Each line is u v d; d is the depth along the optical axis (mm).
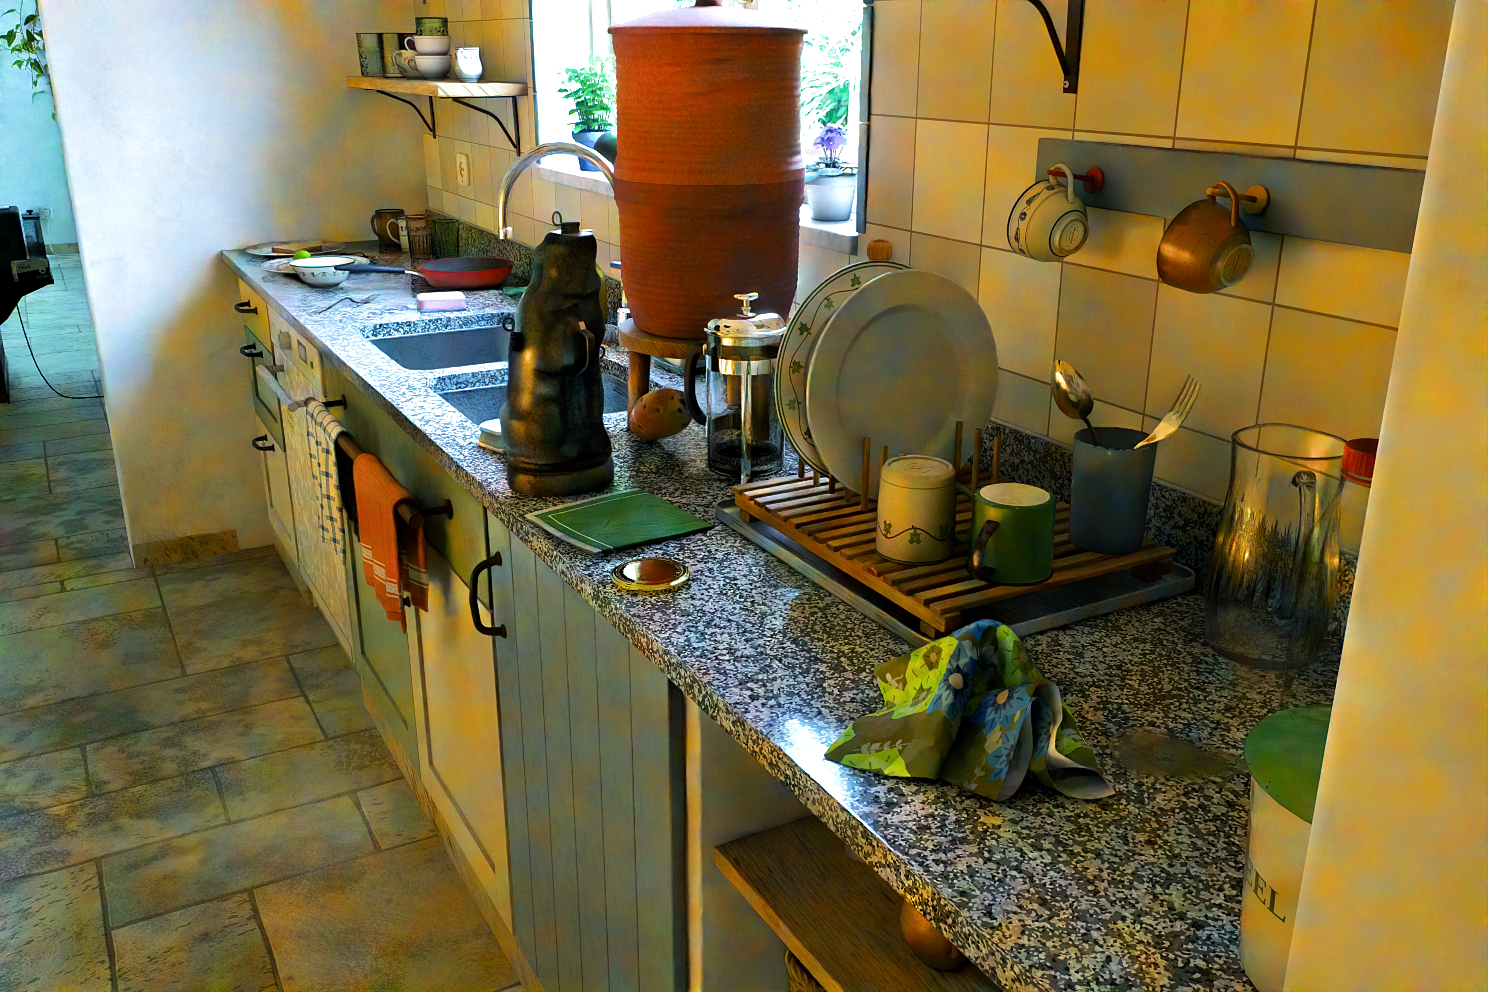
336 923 2209
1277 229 1217
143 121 3394
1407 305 355
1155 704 1105
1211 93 1280
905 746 1002
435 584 2092
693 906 1380
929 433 1490
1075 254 1482
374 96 3661
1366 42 1127
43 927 2197
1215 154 1266
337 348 2400
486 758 2013
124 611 3425
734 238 1713
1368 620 380
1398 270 1135
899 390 1455
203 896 2278
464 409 2243
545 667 1641
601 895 1589
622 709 1418
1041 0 1465
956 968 1163
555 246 1576
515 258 3156
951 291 1446
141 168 3424
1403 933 386
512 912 2003
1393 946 390
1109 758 1021
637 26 1646
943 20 1621
